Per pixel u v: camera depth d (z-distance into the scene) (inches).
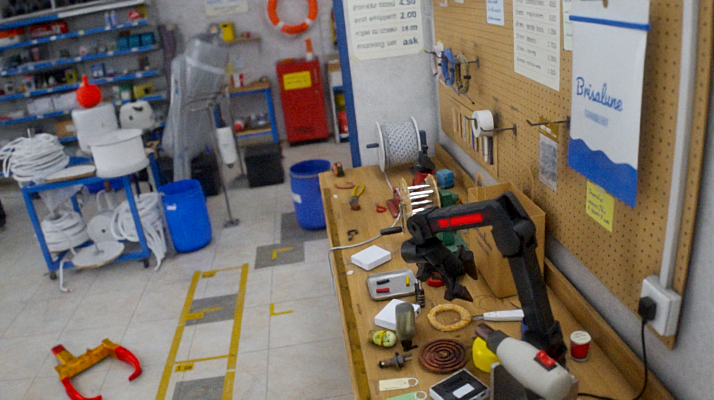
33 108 228.80
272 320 121.16
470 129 84.83
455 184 95.17
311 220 161.76
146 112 175.44
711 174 33.56
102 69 232.21
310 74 241.60
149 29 236.61
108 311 130.40
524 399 45.26
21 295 141.30
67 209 205.10
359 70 104.68
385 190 96.00
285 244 157.43
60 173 141.62
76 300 136.73
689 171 34.78
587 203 50.47
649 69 37.62
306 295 129.94
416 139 97.12
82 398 96.42
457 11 82.54
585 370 47.76
